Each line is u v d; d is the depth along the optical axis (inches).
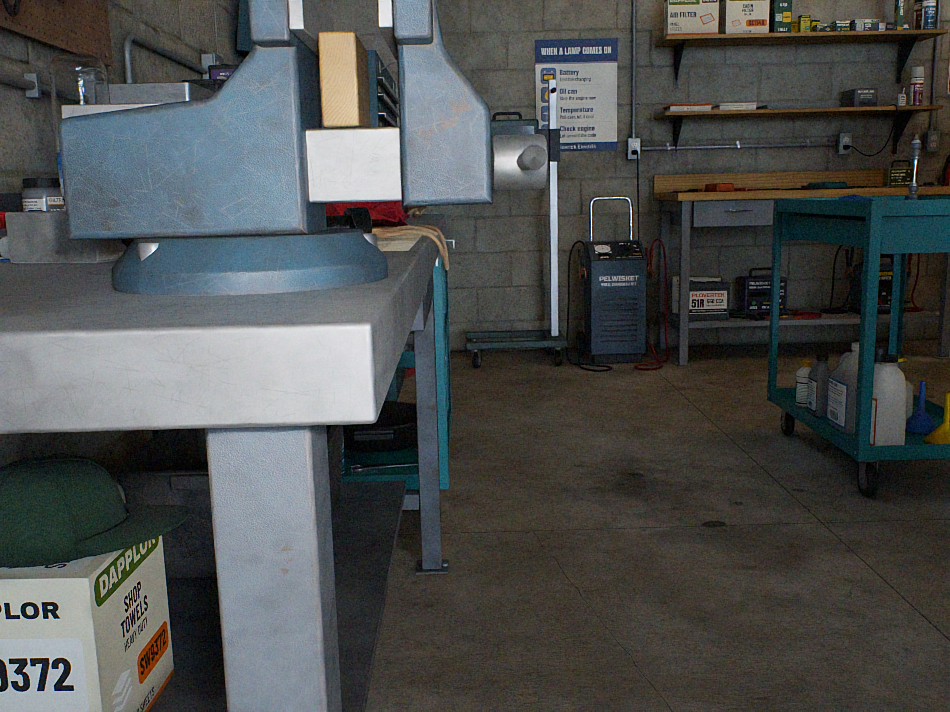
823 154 205.19
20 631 43.83
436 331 95.55
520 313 210.62
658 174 205.46
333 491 79.49
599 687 68.11
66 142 20.69
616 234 207.72
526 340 191.61
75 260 30.60
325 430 18.55
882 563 88.98
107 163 20.78
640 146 204.30
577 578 87.26
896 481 113.19
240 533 17.12
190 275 19.66
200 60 114.06
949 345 190.36
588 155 204.46
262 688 17.69
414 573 89.33
